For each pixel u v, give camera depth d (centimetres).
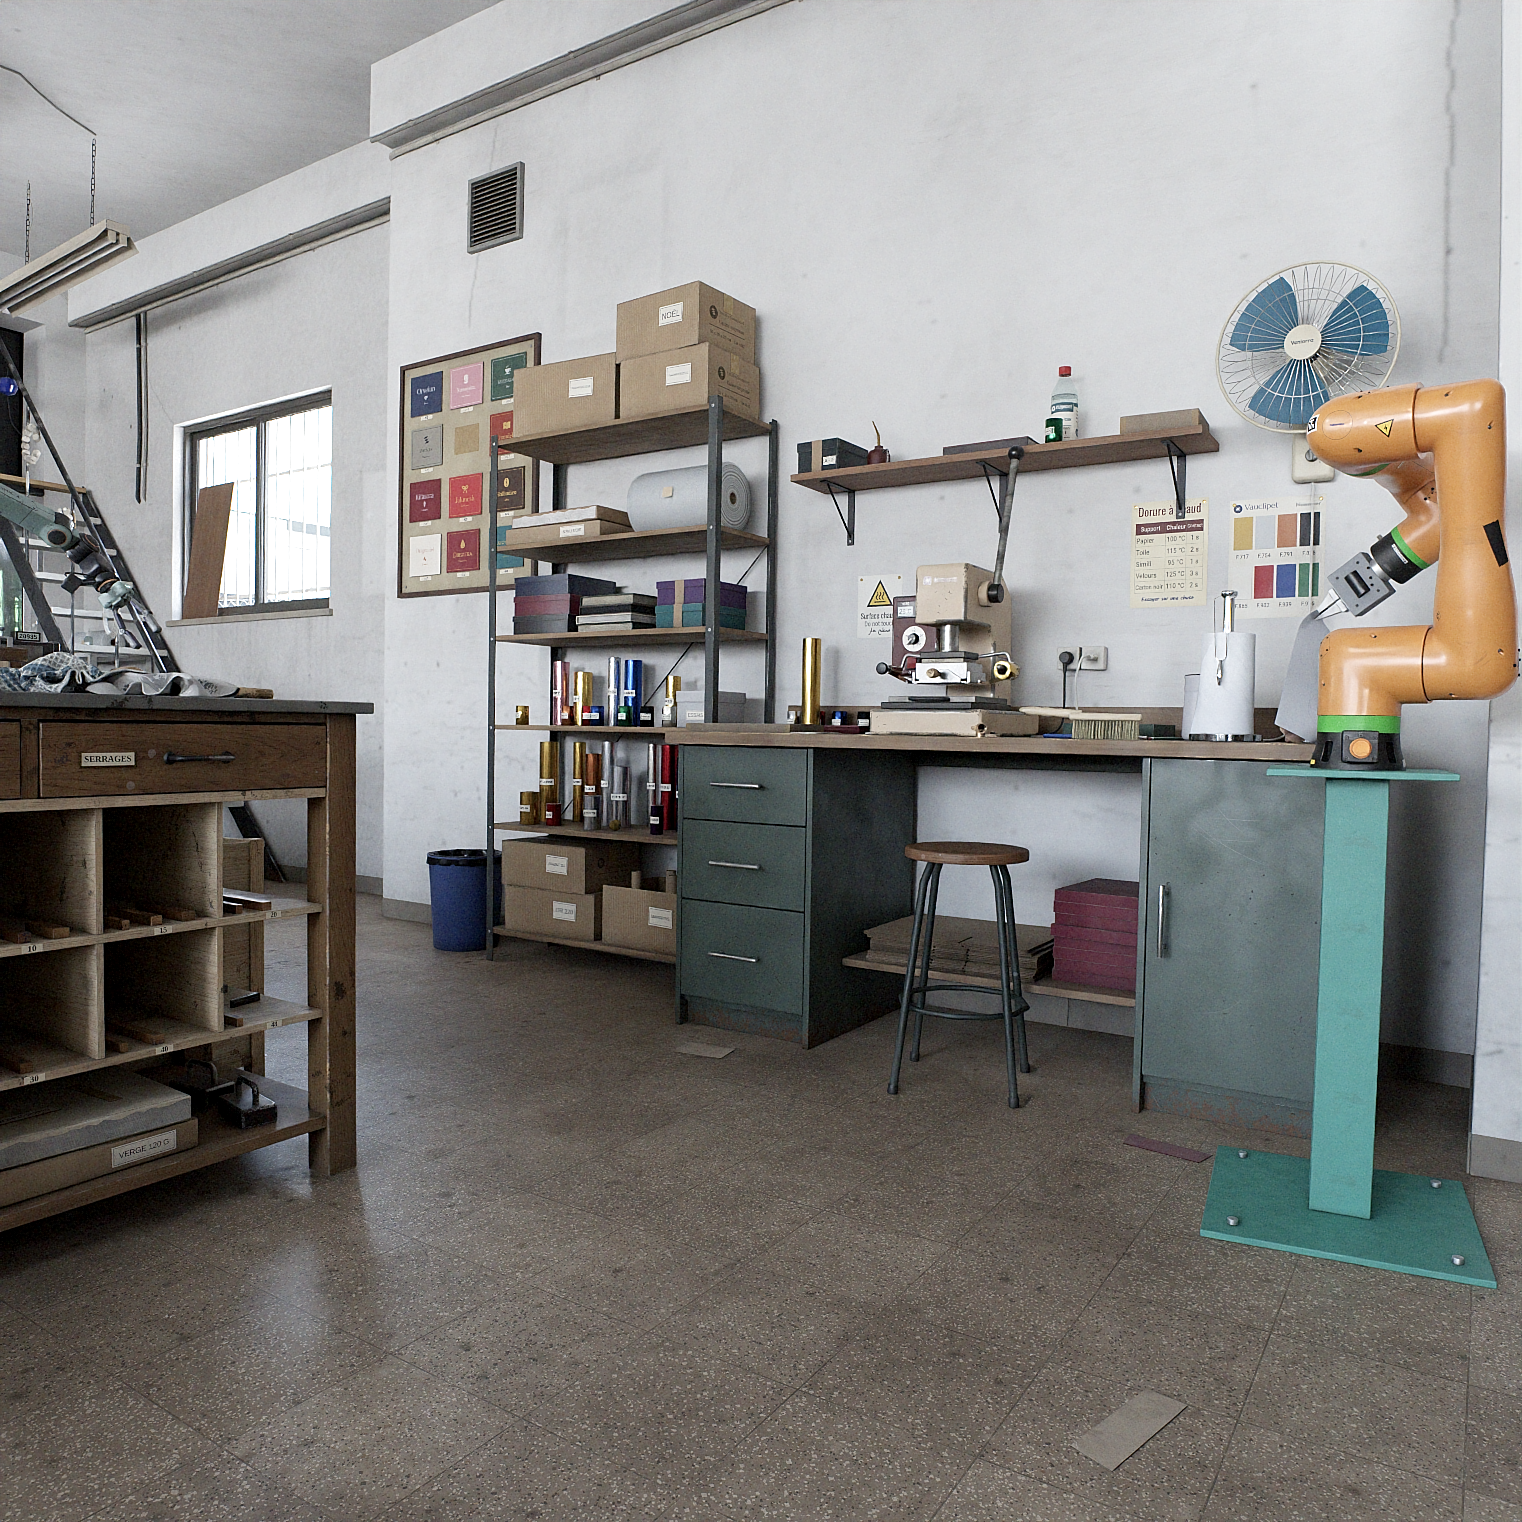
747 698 389.5
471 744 464.5
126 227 521.2
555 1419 138.0
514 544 400.2
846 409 366.2
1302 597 293.2
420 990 360.9
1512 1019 215.2
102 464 701.9
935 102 346.8
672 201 403.1
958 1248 186.6
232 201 600.2
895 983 345.2
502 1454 130.9
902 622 323.2
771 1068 285.1
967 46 340.6
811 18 370.3
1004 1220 197.6
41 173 570.5
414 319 479.5
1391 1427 137.5
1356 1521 120.5
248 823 611.8
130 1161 182.2
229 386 624.1
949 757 342.4
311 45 461.3
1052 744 259.4
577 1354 152.7
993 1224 195.9
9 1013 192.4
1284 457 295.0
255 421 628.2
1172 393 310.2
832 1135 238.4
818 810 302.2
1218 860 243.8
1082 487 324.6
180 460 660.2
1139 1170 221.0
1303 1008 234.9
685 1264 179.5
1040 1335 159.4
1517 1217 199.2
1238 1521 120.7
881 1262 181.3
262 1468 126.9
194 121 521.1
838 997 315.0
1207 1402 143.1
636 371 369.5
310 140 539.3
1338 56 285.1
